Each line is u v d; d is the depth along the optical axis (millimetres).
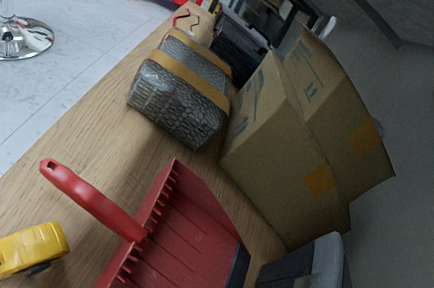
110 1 907
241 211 282
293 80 163
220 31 344
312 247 136
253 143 231
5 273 202
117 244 266
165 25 485
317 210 160
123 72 381
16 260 195
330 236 101
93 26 779
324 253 105
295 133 157
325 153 119
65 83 635
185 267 251
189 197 283
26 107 597
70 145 316
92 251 264
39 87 626
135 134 326
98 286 228
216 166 311
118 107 346
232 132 301
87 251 264
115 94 357
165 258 256
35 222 276
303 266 141
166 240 264
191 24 521
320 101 93
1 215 279
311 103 116
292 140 167
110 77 373
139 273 250
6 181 295
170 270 250
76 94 619
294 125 153
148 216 229
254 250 258
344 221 96
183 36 328
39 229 203
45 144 316
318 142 127
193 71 282
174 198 285
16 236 200
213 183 299
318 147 124
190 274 247
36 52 675
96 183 295
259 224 274
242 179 283
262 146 220
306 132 137
